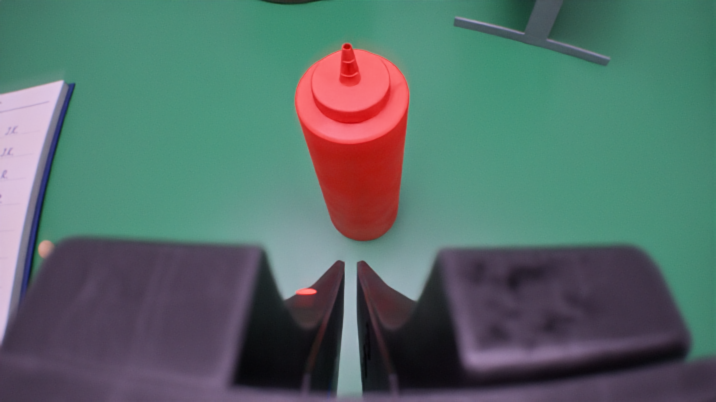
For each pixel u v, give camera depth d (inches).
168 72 16.14
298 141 14.63
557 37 16.31
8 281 11.95
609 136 14.42
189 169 14.35
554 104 14.99
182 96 15.61
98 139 15.04
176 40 16.85
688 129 14.51
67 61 16.93
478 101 15.08
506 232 13.15
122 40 17.13
